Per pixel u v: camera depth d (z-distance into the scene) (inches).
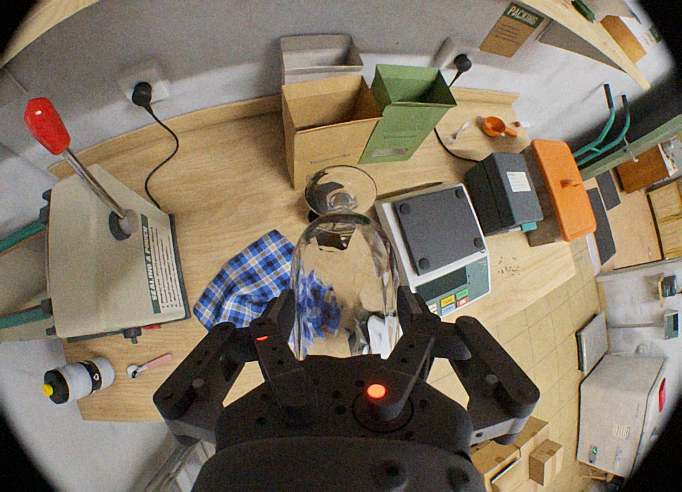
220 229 20.72
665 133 22.91
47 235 8.58
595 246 75.30
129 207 12.76
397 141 20.96
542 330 62.15
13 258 9.96
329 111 17.51
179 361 17.60
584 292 68.80
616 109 34.90
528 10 14.38
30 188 14.54
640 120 41.23
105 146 18.67
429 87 18.27
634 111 35.81
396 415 2.51
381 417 2.47
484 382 2.87
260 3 12.59
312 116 17.47
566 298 66.47
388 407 2.42
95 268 8.67
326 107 16.95
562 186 21.24
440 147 26.28
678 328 31.10
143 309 11.92
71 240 8.57
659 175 62.94
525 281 24.33
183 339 18.11
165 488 18.11
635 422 31.18
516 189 20.29
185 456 26.56
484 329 3.95
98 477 11.68
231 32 14.14
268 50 16.87
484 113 29.23
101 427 16.40
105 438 16.07
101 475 12.24
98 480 11.40
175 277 17.57
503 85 26.76
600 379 53.14
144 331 17.58
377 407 2.44
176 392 2.78
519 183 20.56
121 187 12.07
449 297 20.46
